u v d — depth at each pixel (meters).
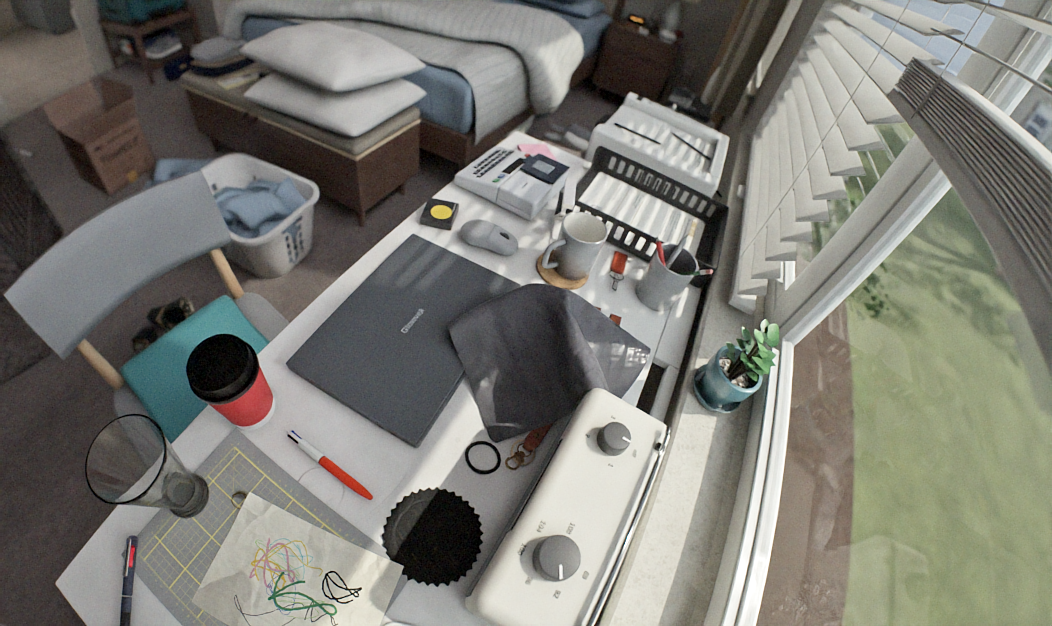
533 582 0.335
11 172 1.001
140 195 0.629
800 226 0.607
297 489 0.465
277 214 1.359
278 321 0.918
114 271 0.636
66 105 1.443
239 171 1.589
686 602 0.428
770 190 0.788
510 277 0.745
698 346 0.674
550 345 0.589
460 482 0.516
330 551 0.431
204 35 2.570
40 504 0.838
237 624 0.357
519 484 0.528
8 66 2.407
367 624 0.392
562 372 0.548
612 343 0.620
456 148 1.813
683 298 0.796
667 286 0.706
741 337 0.704
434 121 1.793
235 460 0.467
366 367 0.567
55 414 1.008
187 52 2.450
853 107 0.560
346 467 0.498
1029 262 0.151
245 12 1.732
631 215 0.915
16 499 0.814
